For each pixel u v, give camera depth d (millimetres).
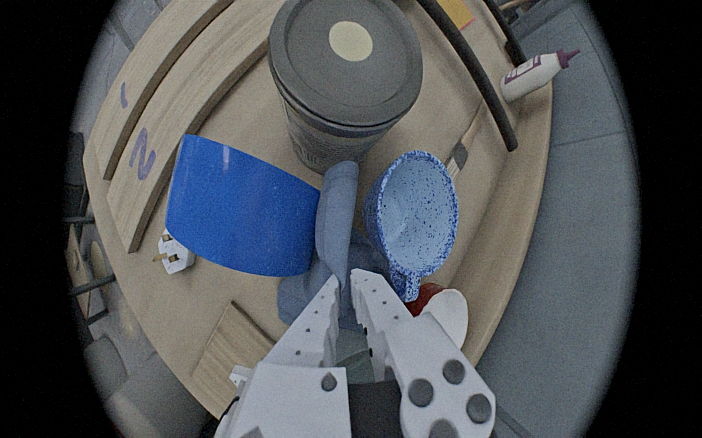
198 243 70
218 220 73
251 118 192
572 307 91
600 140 100
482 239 251
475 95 277
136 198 132
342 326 139
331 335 67
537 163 208
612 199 70
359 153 148
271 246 91
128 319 588
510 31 267
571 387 53
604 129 91
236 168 76
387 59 101
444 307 203
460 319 180
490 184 284
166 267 148
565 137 183
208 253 72
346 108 91
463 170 265
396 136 236
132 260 143
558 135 203
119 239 134
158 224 160
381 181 137
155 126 138
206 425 734
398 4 238
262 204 85
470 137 256
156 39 123
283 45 82
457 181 262
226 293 187
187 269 173
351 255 140
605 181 85
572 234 124
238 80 185
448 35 217
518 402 94
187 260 158
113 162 120
